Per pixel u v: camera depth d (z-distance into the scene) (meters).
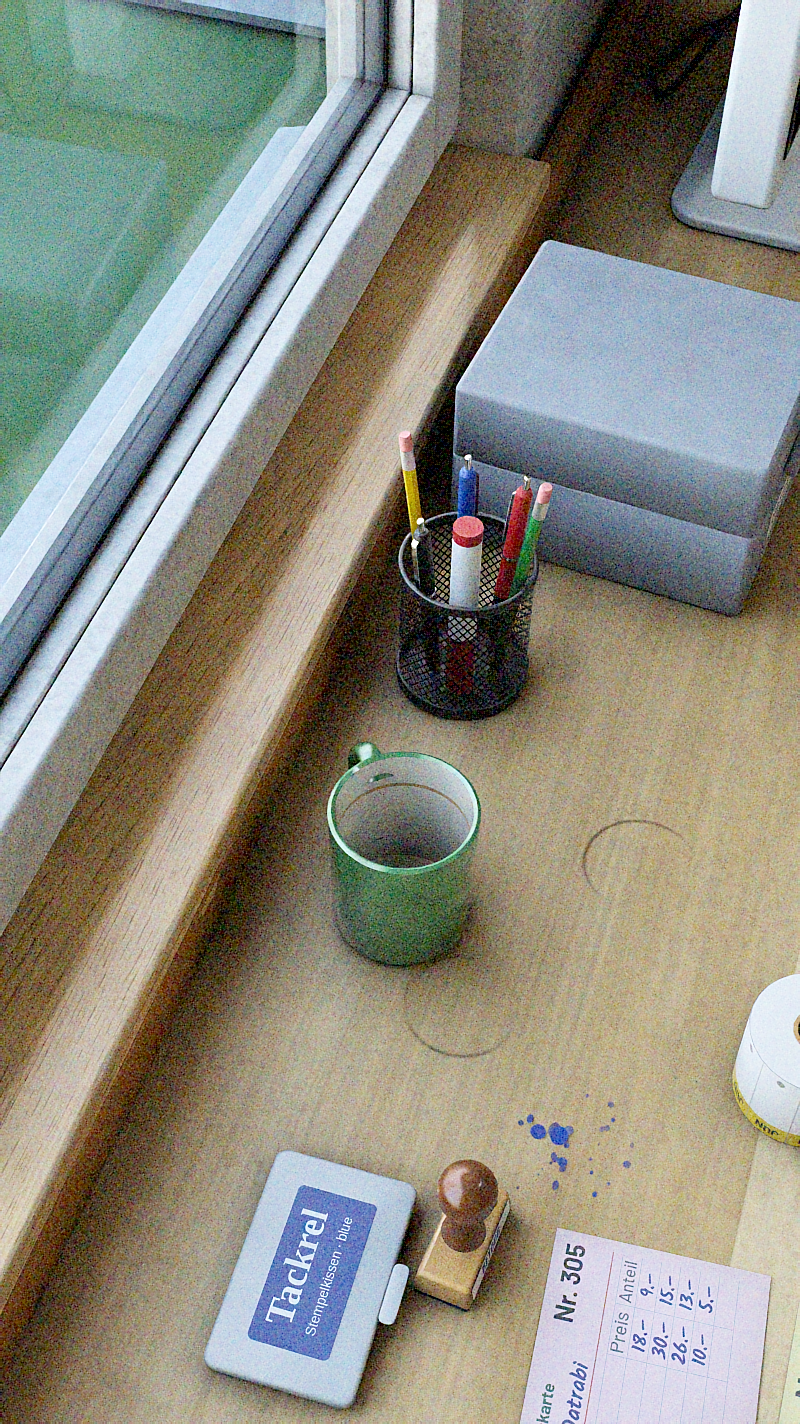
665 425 1.096
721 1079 0.951
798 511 1.230
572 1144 0.925
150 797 0.974
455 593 1.048
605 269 1.195
